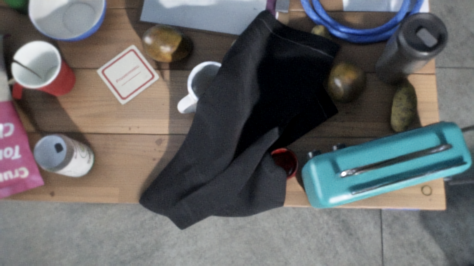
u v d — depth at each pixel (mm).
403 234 1704
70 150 715
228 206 800
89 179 817
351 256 1688
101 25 885
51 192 812
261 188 778
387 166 630
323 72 826
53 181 817
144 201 796
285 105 823
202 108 751
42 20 844
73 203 1746
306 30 877
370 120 835
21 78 776
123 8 895
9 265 1697
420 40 692
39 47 789
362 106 841
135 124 839
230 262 1689
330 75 804
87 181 816
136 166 821
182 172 798
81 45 876
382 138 686
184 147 782
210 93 744
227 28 876
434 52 679
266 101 827
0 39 835
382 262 1697
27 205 1747
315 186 666
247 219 1724
